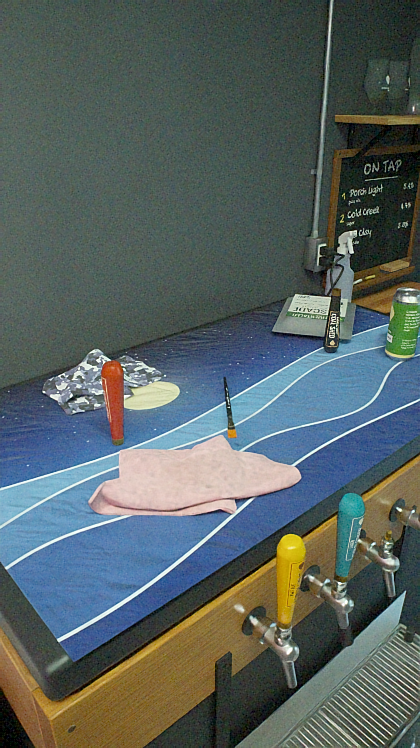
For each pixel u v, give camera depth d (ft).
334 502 2.848
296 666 3.291
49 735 2.053
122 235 4.381
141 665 2.211
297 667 3.307
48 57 3.553
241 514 2.631
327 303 4.916
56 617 2.096
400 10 5.636
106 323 4.562
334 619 3.426
